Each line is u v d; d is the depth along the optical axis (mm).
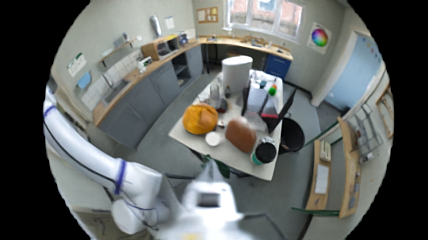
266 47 1577
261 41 1670
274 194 961
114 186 167
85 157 112
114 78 970
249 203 934
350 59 634
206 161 336
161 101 1583
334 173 645
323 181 666
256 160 371
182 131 546
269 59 1556
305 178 1000
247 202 945
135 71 1186
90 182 515
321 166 787
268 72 1780
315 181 714
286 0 695
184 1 1180
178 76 2251
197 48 1835
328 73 1217
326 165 787
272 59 1525
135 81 965
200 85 2239
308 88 1983
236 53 1905
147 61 1170
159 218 282
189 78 2155
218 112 613
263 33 1575
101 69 689
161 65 1275
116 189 170
